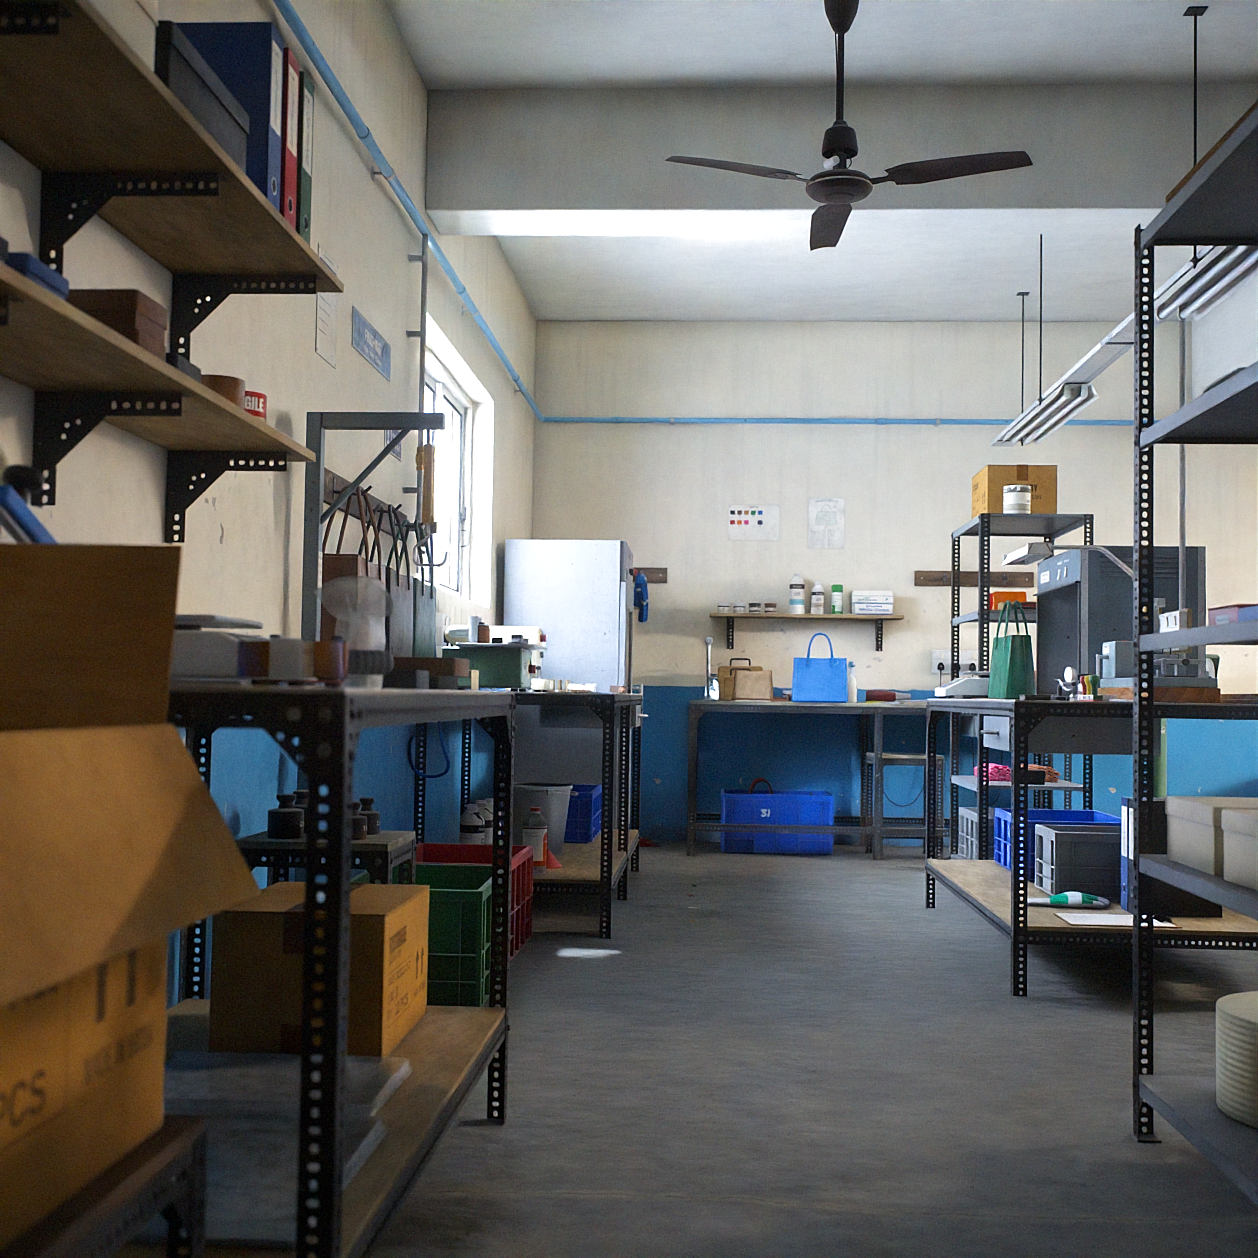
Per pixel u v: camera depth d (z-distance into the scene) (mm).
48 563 1598
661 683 8776
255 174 2663
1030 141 5385
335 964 1626
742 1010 4066
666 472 8829
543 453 8877
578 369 8887
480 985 3985
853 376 8789
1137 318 2996
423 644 4904
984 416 8734
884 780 8676
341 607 3982
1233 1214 2511
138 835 1320
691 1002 4160
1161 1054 3642
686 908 5989
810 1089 3260
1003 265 7633
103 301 2281
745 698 8065
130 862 1275
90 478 2600
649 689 8779
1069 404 6834
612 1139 2871
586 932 5347
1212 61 5174
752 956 4911
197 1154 1552
